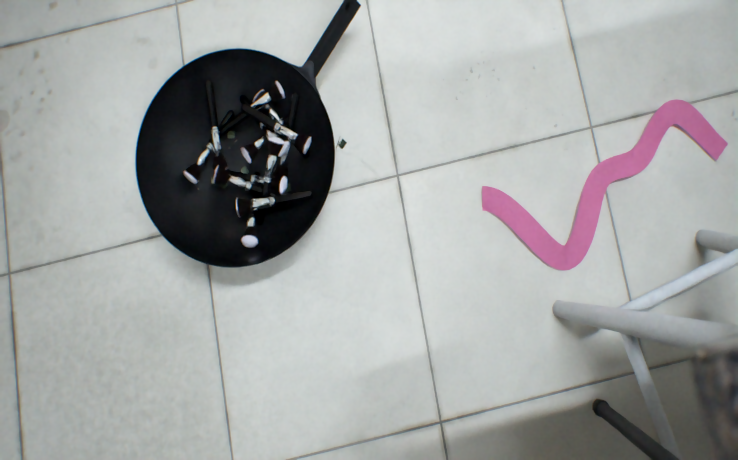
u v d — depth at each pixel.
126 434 0.989
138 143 0.918
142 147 0.928
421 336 0.995
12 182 1.057
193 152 1.012
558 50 1.058
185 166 0.999
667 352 0.978
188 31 1.087
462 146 1.039
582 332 0.987
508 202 1.009
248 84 1.028
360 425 0.978
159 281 1.023
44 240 1.040
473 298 1.001
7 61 1.090
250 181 0.996
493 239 1.014
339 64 1.068
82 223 1.042
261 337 1.004
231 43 1.080
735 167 1.017
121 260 1.031
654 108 1.037
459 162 1.035
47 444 0.991
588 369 0.978
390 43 1.070
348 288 1.011
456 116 1.047
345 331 1.001
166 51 1.083
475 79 1.055
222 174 0.971
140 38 1.088
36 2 1.105
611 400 0.970
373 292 1.008
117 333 1.013
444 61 1.062
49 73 1.084
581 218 1.002
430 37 1.069
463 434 0.971
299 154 1.031
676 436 0.959
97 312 1.019
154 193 0.931
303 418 0.983
